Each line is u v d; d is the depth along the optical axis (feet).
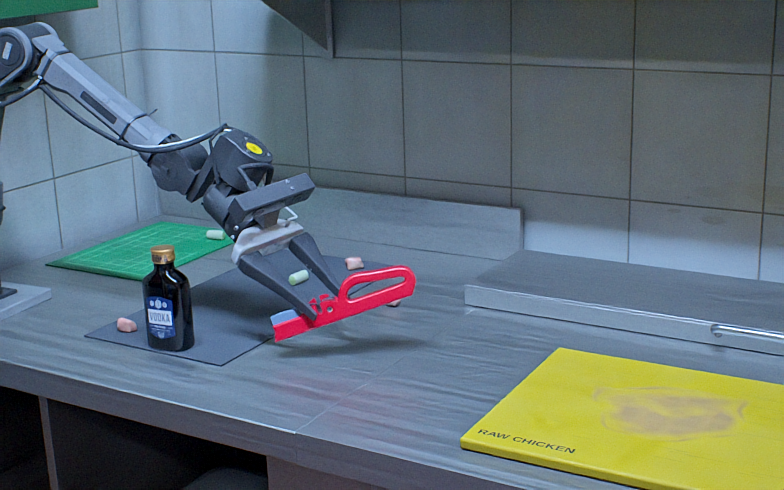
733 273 5.465
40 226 6.505
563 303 5.096
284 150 6.680
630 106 5.511
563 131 5.728
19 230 6.374
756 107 5.201
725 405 4.099
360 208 6.421
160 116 7.117
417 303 5.422
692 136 5.391
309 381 4.553
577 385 4.315
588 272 5.460
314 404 4.336
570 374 4.419
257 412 4.283
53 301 5.631
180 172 4.934
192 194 4.992
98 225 6.907
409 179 6.281
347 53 6.273
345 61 6.294
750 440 3.826
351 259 5.927
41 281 5.955
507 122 5.877
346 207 6.470
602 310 5.004
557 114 5.720
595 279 5.354
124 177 7.054
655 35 5.355
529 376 4.413
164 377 4.643
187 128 7.027
